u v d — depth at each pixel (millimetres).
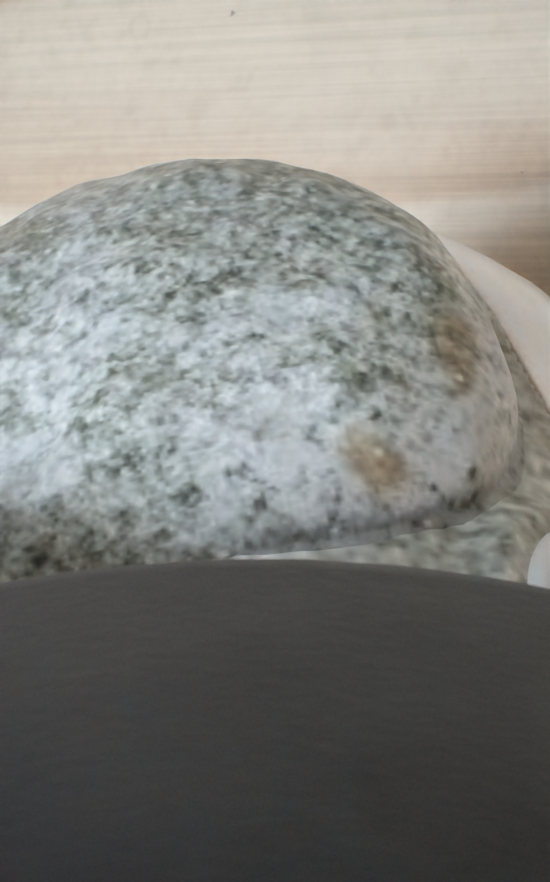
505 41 304
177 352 198
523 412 208
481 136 304
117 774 53
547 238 299
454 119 306
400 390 196
